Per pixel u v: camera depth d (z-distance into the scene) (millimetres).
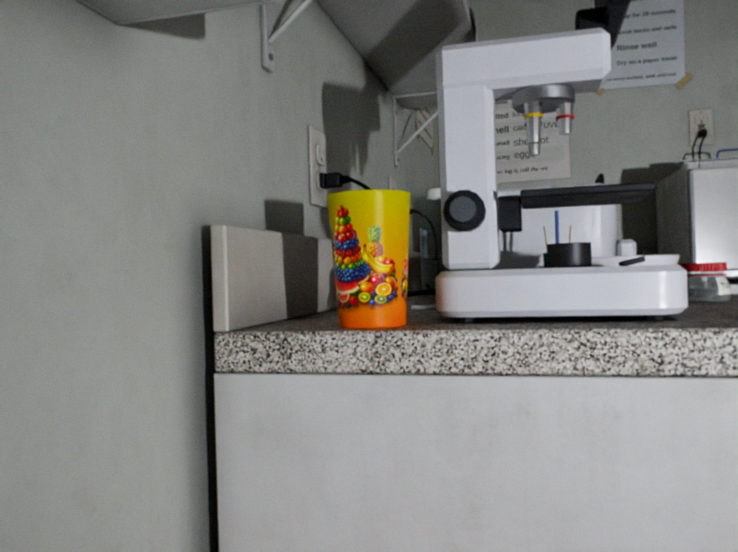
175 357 567
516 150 2203
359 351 558
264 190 768
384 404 552
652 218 2100
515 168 2203
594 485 511
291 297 744
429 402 543
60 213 434
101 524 464
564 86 637
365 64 1269
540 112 644
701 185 1601
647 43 2101
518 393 525
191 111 607
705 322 543
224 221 665
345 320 596
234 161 692
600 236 1207
